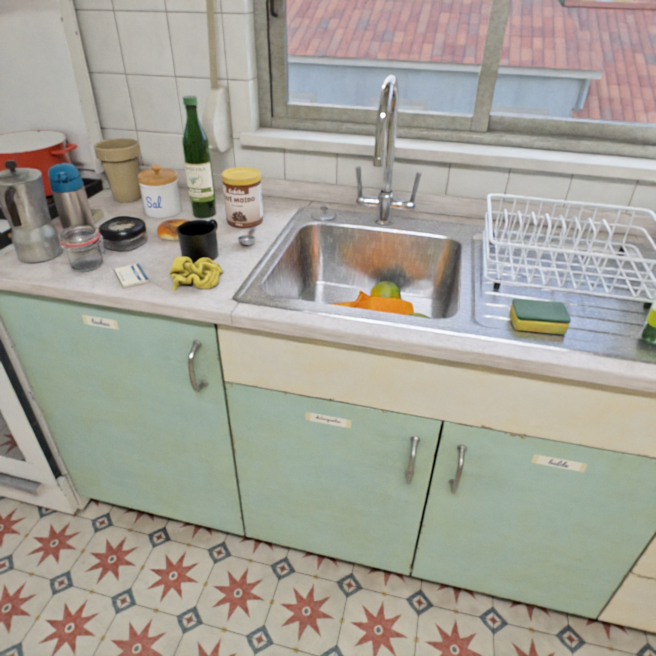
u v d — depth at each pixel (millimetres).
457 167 1294
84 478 1462
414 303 1301
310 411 1074
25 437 1338
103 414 1261
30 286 1037
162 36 1287
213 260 1116
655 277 1080
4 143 1400
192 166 1228
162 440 1262
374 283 1343
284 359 1008
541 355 856
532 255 1171
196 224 1132
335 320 934
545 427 945
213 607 1372
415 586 1428
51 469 1433
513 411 942
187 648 1287
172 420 1207
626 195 1233
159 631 1319
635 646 1301
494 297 1015
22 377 1264
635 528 1038
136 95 1392
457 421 990
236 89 1318
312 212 1333
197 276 1012
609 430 914
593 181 1234
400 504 1177
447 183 1323
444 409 980
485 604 1388
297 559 1490
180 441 1246
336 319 936
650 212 1105
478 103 1260
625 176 1188
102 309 1053
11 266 1087
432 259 1271
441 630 1331
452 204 1328
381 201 1254
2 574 1436
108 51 1342
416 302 1306
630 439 914
